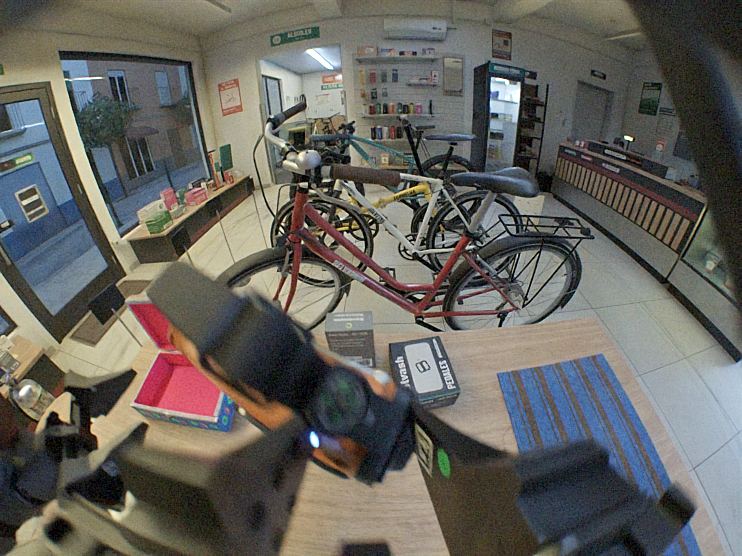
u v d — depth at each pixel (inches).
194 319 2.56
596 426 12.93
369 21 100.42
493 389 17.89
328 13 93.15
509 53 104.35
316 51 192.10
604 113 118.32
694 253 47.82
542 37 93.96
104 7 35.01
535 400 16.16
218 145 143.79
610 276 64.89
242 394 2.25
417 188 66.91
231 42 102.35
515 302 40.51
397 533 9.98
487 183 26.33
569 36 89.21
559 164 116.39
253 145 145.68
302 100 300.87
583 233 30.56
